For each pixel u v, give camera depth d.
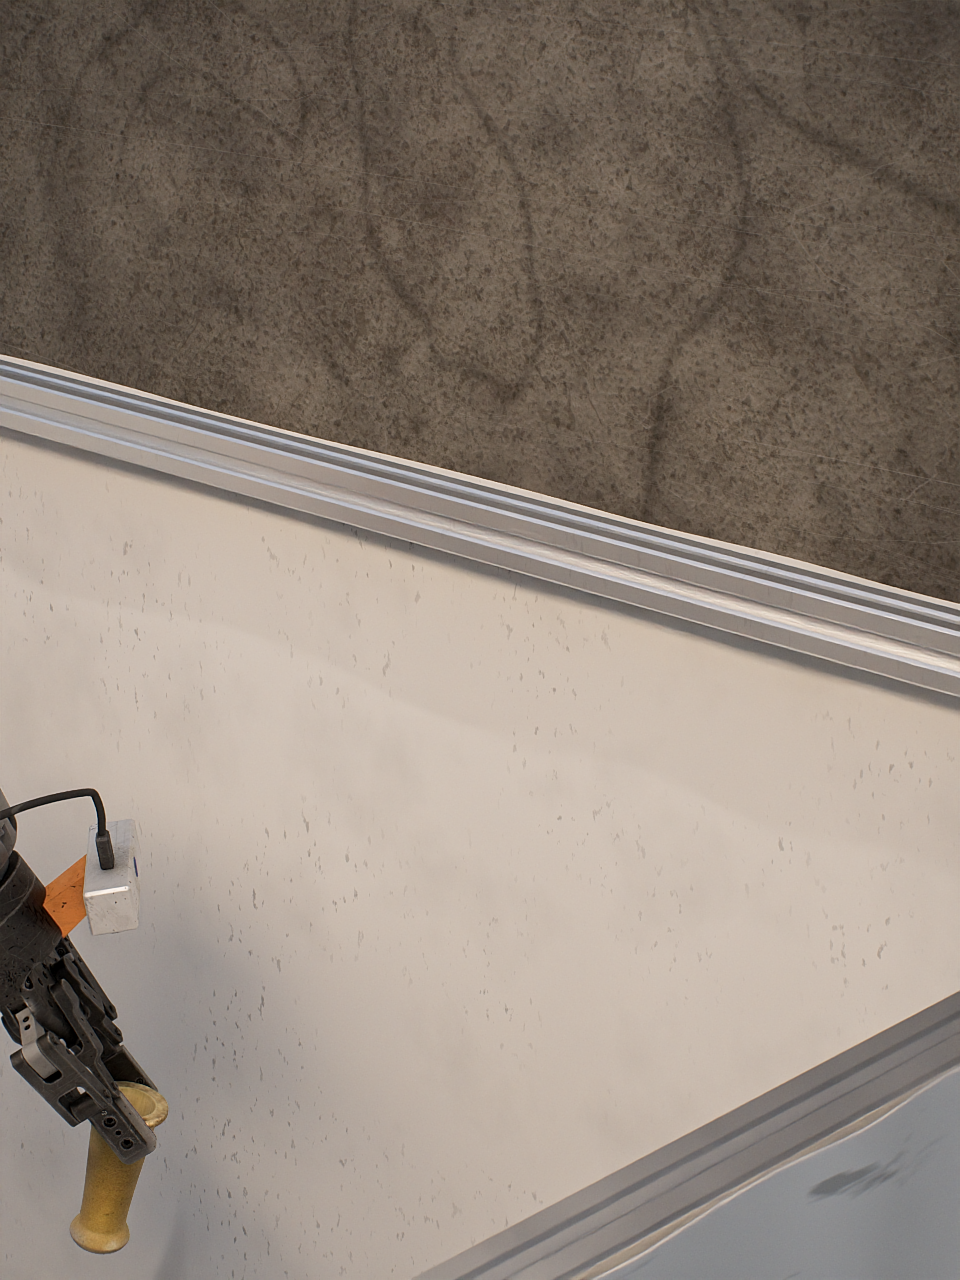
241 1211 1.838
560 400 1.698
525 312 1.701
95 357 1.953
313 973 1.745
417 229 1.741
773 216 1.573
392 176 1.745
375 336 1.782
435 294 1.743
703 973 1.543
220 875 1.782
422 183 1.731
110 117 1.893
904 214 1.519
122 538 1.783
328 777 1.701
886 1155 0.903
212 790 1.771
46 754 1.883
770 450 1.608
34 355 1.993
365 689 1.667
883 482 1.564
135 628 1.793
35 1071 1.575
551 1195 1.655
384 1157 1.744
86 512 1.802
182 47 1.836
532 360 1.705
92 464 1.788
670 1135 1.582
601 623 1.536
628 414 1.667
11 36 1.938
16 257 1.983
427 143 1.721
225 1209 1.848
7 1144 1.999
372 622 1.651
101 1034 1.673
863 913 1.460
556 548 1.507
